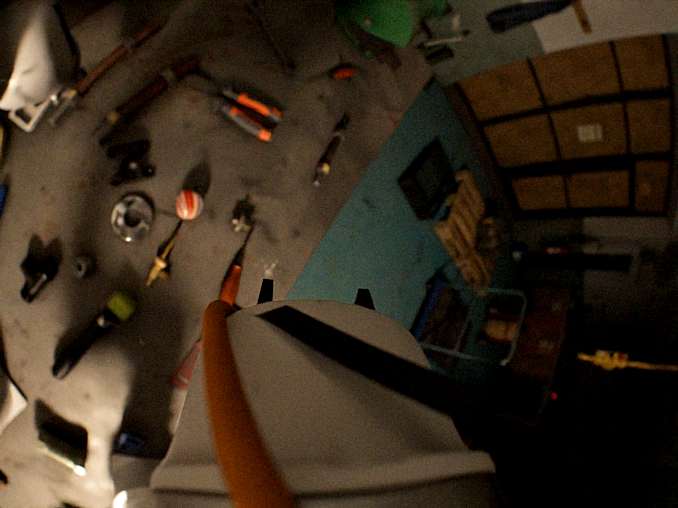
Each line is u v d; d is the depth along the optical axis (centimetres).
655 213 202.4
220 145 38.9
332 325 6.5
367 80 58.9
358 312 7.3
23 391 17.4
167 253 33.4
